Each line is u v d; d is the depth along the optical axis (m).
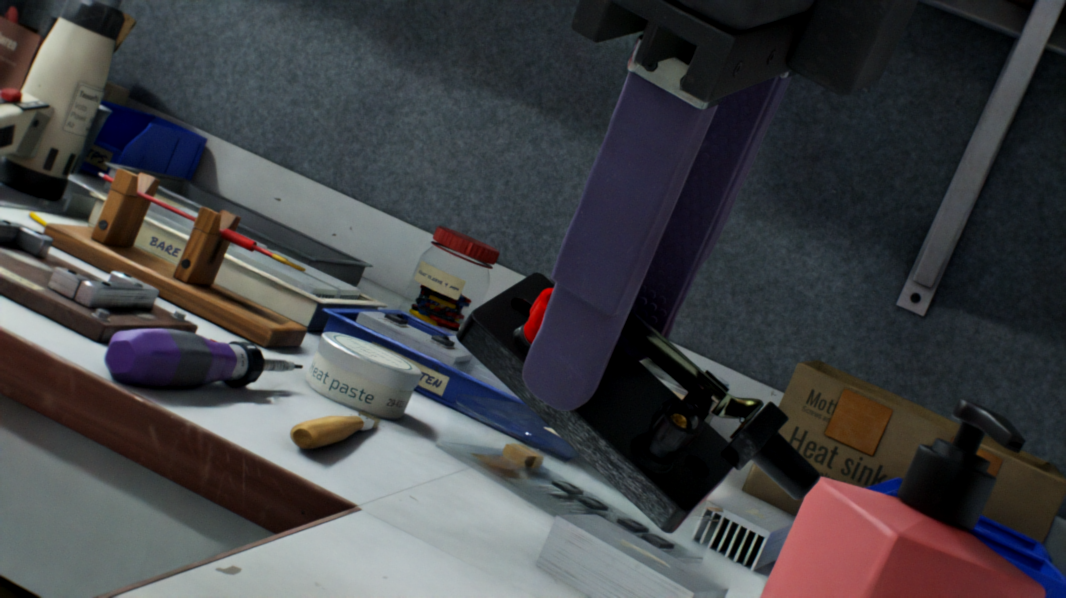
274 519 0.770
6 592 1.447
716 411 0.494
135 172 1.535
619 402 0.502
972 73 1.569
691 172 0.492
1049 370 1.545
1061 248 1.546
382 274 1.705
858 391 1.324
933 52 1.579
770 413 0.488
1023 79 1.309
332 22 1.731
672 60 0.418
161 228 1.227
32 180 1.260
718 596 0.789
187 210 1.356
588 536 0.786
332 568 0.649
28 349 0.803
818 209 1.602
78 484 0.808
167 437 0.784
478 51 1.691
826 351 1.596
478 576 0.731
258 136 1.748
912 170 1.581
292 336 1.101
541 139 1.672
